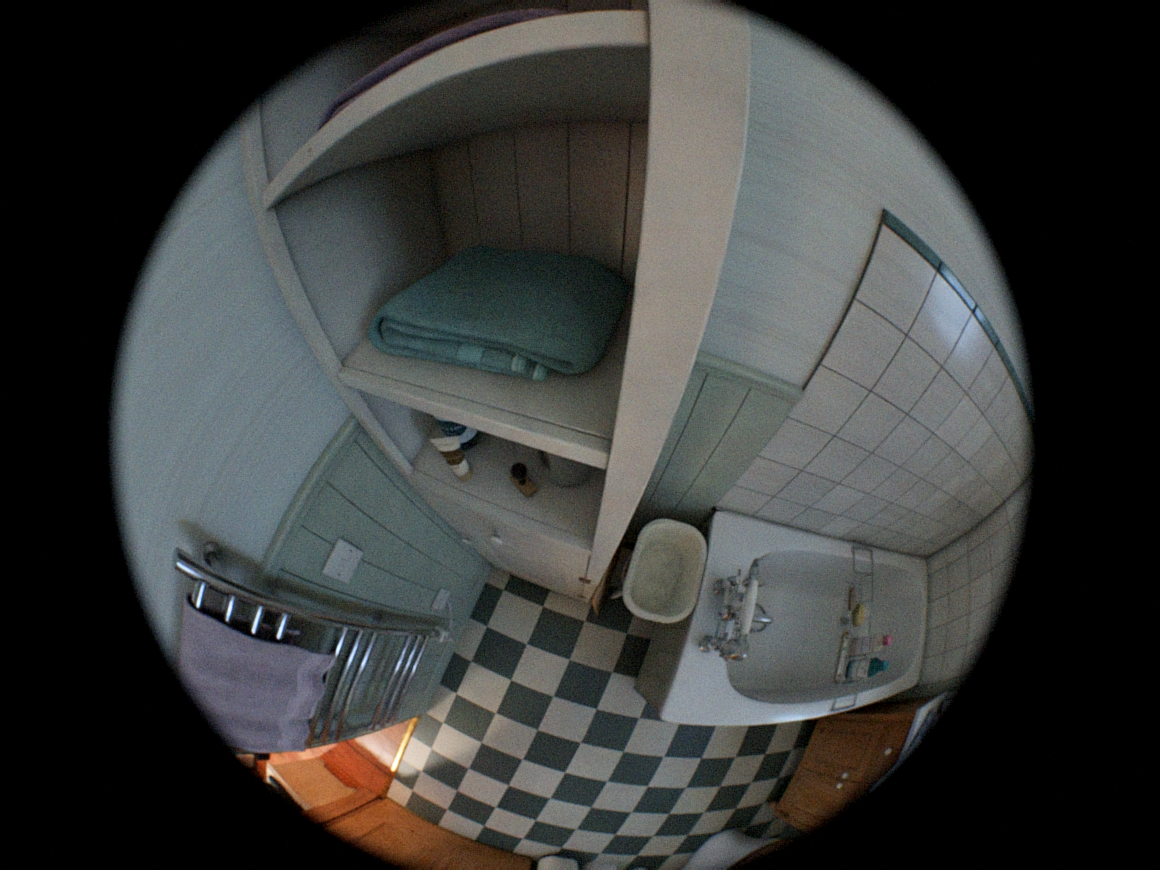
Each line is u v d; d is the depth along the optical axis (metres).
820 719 0.541
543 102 0.130
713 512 0.938
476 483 0.541
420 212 0.355
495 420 0.262
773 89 0.097
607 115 0.183
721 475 0.750
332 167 0.135
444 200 0.372
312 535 0.361
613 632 1.119
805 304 0.346
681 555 0.902
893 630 0.563
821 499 0.657
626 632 1.116
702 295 0.110
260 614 0.177
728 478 0.748
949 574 0.356
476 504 0.516
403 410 0.508
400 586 0.643
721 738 0.710
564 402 0.273
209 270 0.091
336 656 0.318
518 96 0.107
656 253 0.103
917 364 0.259
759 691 0.684
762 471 0.678
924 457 0.356
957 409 0.220
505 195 0.350
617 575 1.283
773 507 0.777
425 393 0.285
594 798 0.558
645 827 0.383
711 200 0.076
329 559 0.396
